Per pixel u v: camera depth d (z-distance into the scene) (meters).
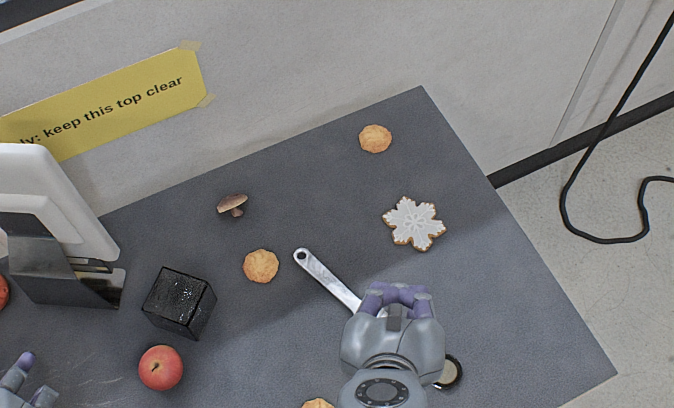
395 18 1.125
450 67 1.329
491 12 1.231
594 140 1.839
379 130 1.169
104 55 0.912
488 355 0.978
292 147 1.180
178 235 1.105
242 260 1.077
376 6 1.078
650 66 1.765
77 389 0.983
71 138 1.013
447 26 1.208
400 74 1.273
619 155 2.012
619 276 1.817
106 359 1.005
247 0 0.946
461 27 1.230
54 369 1.000
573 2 1.325
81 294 0.983
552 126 1.803
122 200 1.215
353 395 0.563
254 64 1.067
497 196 1.110
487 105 1.533
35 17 0.831
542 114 1.709
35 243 0.899
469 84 1.418
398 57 1.223
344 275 1.055
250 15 0.973
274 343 1.006
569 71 1.574
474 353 0.981
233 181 1.151
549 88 1.602
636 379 1.673
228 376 0.984
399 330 0.663
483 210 1.098
